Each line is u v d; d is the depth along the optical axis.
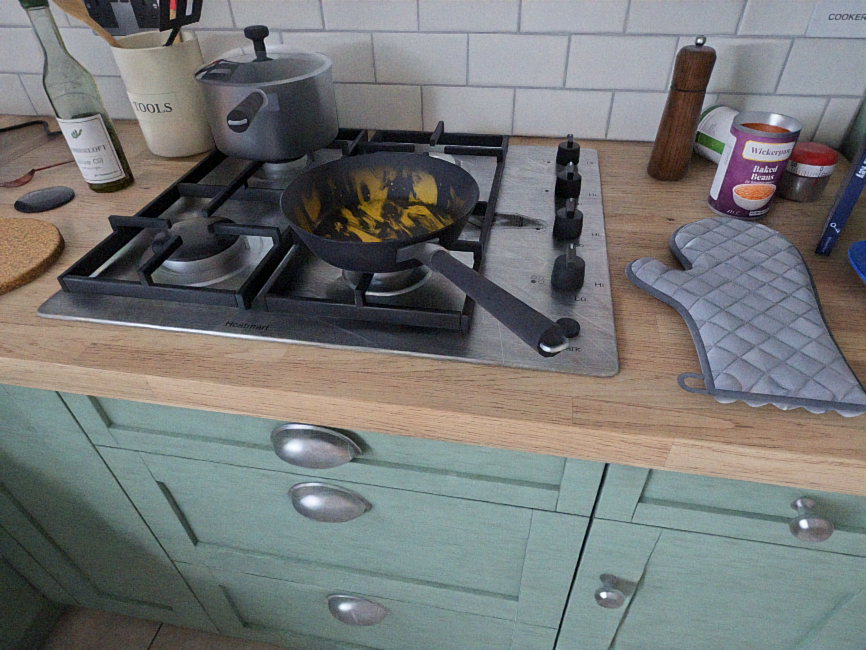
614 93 0.849
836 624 0.630
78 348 0.531
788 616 0.653
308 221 0.584
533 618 0.761
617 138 0.889
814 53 0.767
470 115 0.908
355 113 0.941
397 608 0.823
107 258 0.632
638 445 0.440
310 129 0.740
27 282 0.621
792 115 0.822
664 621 0.715
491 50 0.840
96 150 0.752
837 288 0.573
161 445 0.649
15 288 0.612
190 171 0.771
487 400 0.466
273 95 0.686
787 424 0.437
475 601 0.760
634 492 0.543
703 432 0.434
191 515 0.768
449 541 0.685
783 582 0.596
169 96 0.823
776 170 0.643
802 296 0.519
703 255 0.579
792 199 0.718
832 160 0.683
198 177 0.787
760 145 0.626
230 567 0.838
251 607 0.949
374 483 0.618
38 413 0.653
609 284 0.580
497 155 0.762
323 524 0.716
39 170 0.840
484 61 0.852
